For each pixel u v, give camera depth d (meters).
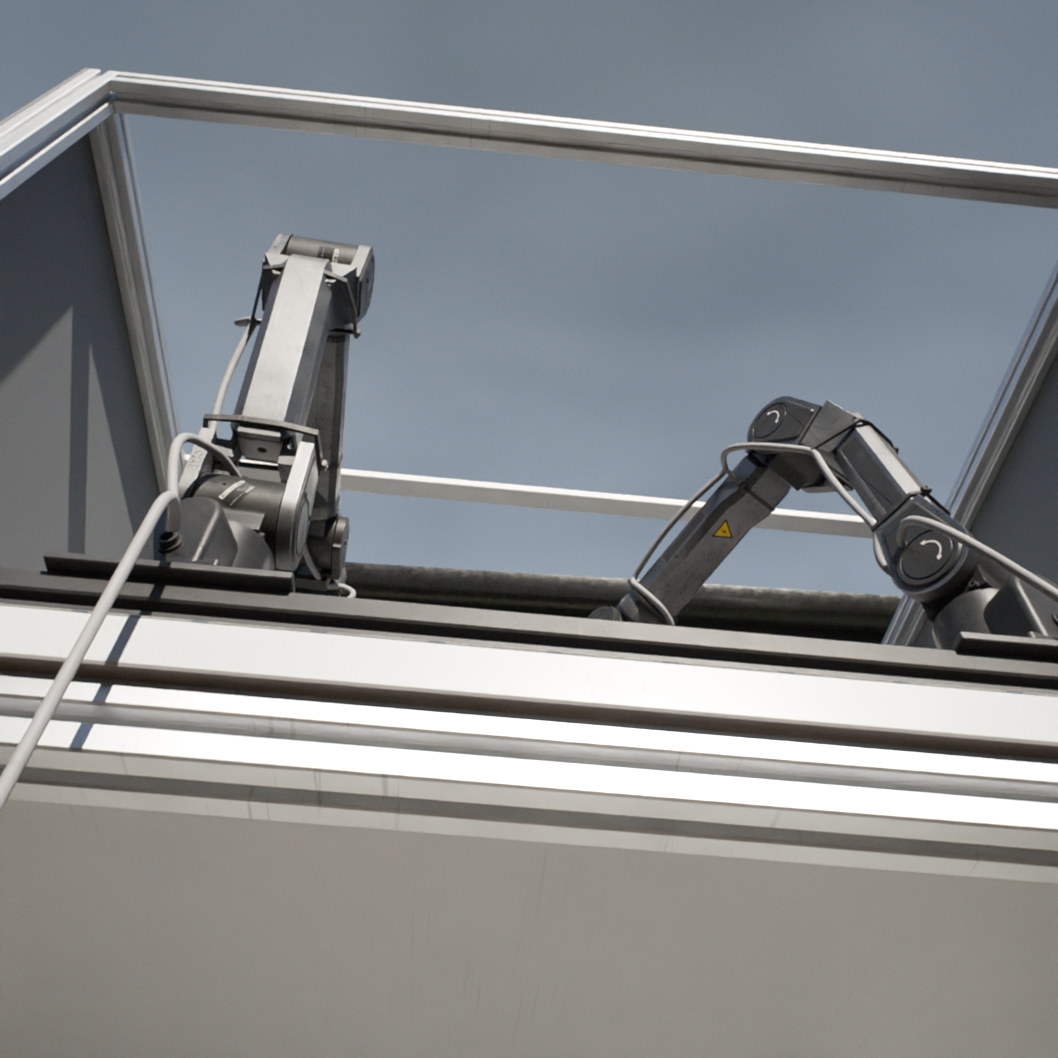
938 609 0.649
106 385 1.354
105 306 1.328
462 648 0.489
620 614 0.977
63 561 0.520
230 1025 0.709
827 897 0.571
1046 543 1.368
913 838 0.454
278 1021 0.702
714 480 0.959
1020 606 0.581
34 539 1.184
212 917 0.610
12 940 0.638
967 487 1.537
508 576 2.292
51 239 1.160
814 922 0.589
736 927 0.596
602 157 1.228
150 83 1.192
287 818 0.461
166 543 0.549
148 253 1.363
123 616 0.488
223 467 0.690
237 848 0.559
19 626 0.474
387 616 0.519
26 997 0.691
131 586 0.519
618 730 0.469
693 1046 0.705
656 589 0.961
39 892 0.597
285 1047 0.730
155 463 1.561
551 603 2.289
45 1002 0.695
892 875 0.554
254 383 0.697
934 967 0.619
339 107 1.200
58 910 0.611
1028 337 1.394
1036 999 0.642
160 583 0.523
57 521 1.241
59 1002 0.694
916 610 1.711
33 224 1.115
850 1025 0.675
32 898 0.602
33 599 0.515
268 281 0.775
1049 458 1.379
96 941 0.635
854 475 0.802
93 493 1.342
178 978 0.664
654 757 0.465
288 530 0.636
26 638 0.468
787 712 0.475
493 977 0.648
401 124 1.220
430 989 0.662
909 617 1.722
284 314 0.732
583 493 1.630
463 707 0.472
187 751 0.437
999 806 0.454
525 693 0.470
